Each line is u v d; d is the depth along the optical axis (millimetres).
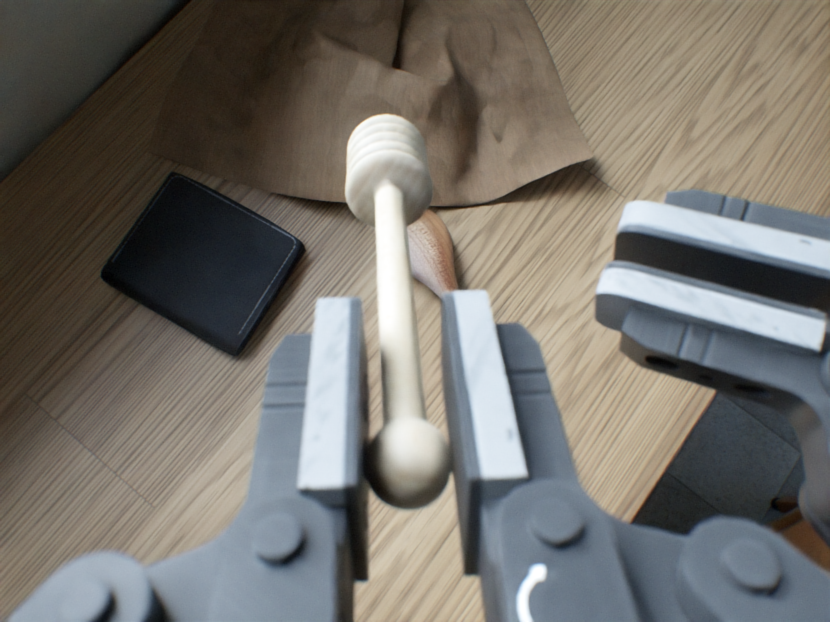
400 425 89
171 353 451
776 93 522
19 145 488
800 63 530
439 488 87
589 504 70
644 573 69
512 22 510
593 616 61
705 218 120
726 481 1273
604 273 124
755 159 507
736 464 1282
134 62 505
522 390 90
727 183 500
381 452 87
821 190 502
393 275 122
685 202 126
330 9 470
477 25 494
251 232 456
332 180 461
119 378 445
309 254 473
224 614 62
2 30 415
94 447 433
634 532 73
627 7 536
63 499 425
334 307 99
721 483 1271
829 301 121
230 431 440
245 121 494
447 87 459
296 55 470
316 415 83
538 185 493
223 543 68
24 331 451
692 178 500
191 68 494
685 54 527
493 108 501
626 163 501
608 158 501
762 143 510
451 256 452
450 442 102
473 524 81
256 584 65
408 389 99
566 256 480
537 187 493
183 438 437
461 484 86
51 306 456
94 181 480
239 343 438
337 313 98
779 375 111
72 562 67
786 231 119
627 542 72
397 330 109
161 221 456
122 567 66
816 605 61
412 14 517
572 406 453
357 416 82
